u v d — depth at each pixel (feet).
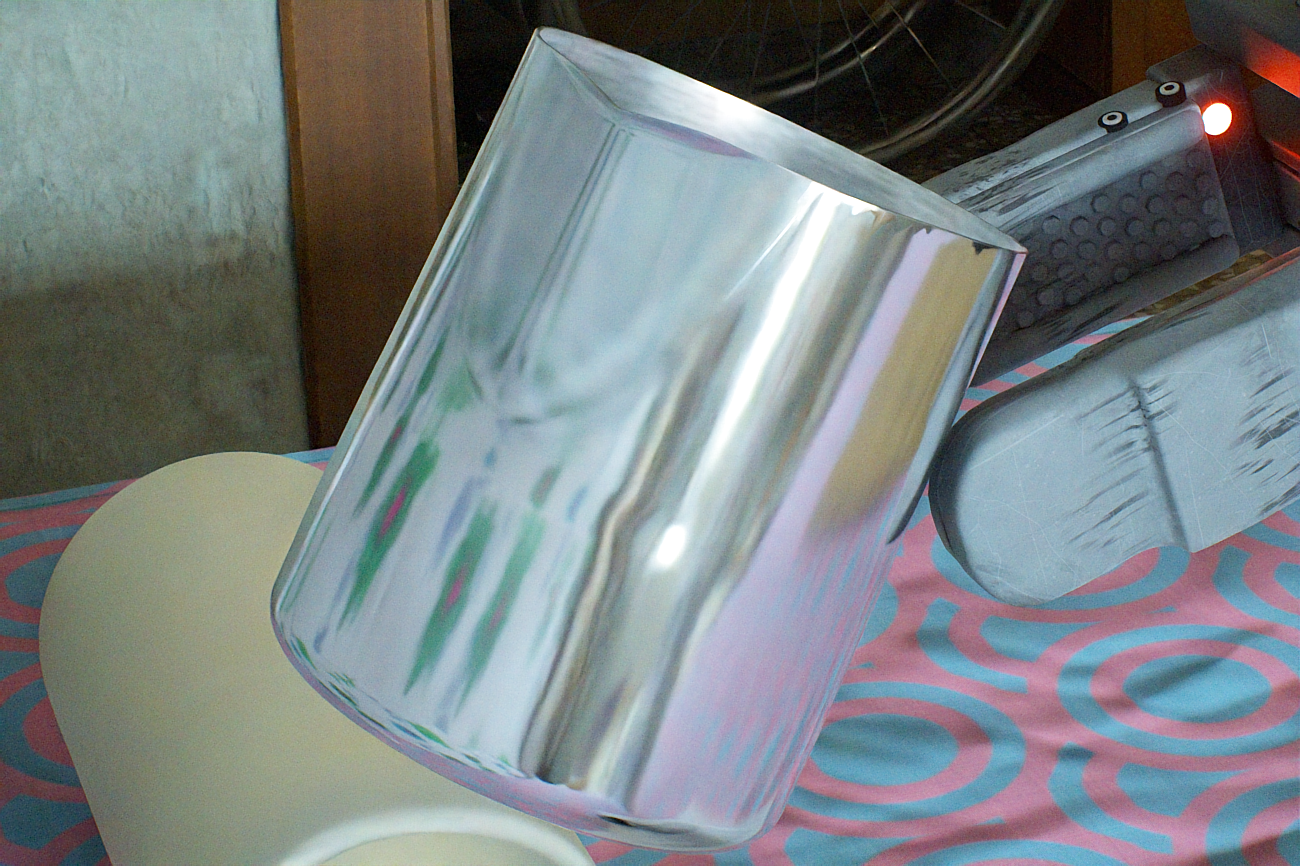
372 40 5.237
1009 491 1.637
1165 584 3.127
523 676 1.524
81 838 2.780
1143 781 2.818
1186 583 3.128
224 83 5.236
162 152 5.241
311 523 1.605
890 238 1.520
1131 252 1.872
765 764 1.580
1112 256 1.866
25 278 5.240
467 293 1.559
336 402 5.405
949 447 1.648
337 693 1.558
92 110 5.188
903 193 1.718
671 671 1.532
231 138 5.267
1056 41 12.731
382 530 1.555
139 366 5.338
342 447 1.608
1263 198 1.901
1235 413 1.655
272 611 1.613
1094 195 1.854
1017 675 2.983
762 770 1.580
